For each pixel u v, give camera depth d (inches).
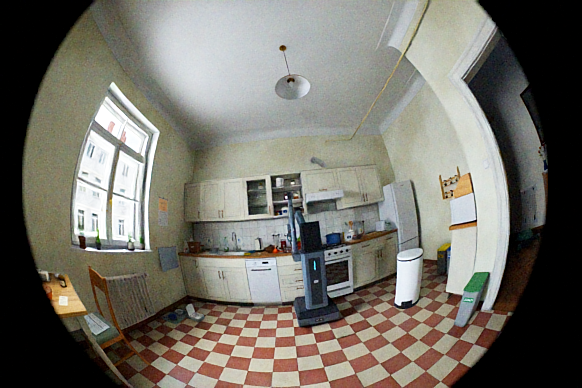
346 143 128.02
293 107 103.56
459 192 32.57
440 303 24.55
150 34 24.47
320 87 85.74
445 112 50.43
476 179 21.76
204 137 121.25
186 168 109.96
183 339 29.18
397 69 62.12
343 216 111.56
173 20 24.72
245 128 120.91
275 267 81.53
